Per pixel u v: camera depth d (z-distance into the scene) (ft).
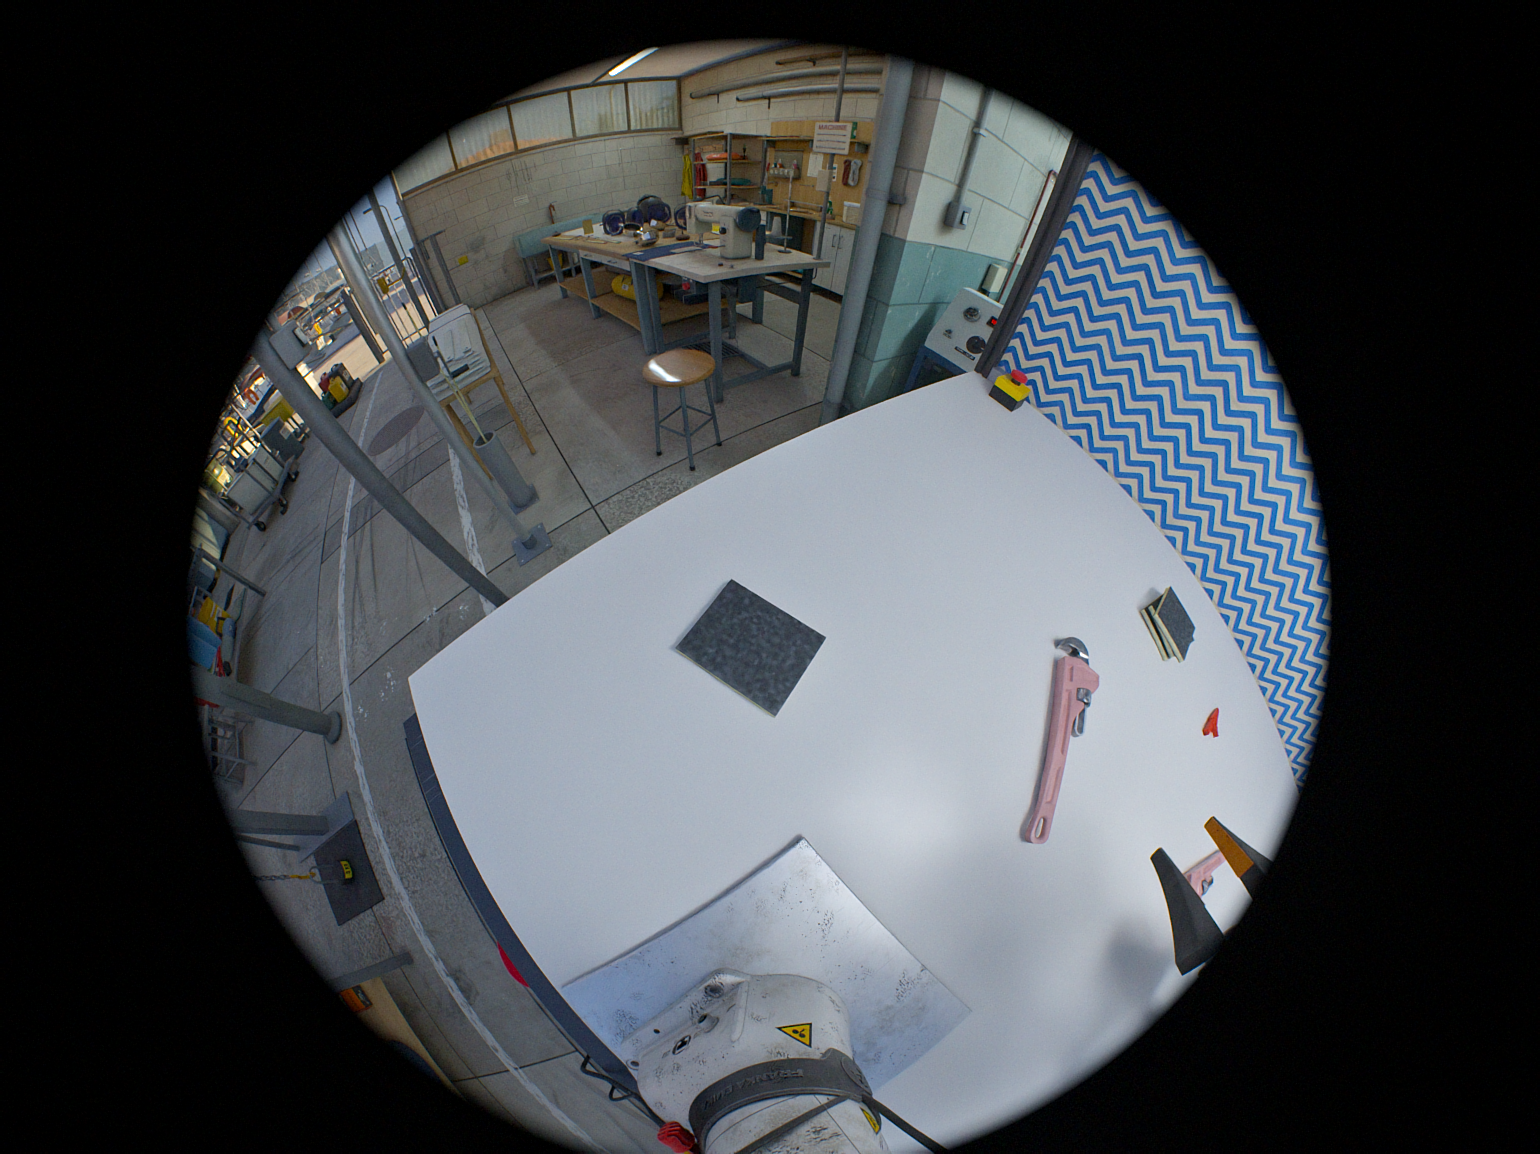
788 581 1.341
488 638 1.186
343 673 3.745
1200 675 1.225
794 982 0.720
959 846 0.951
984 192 1.869
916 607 1.320
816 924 0.829
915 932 0.828
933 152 1.376
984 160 1.487
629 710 1.115
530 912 0.795
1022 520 1.568
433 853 2.929
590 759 1.038
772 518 1.464
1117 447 1.729
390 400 7.361
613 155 7.988
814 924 0.829
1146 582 1.478
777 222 4.405
